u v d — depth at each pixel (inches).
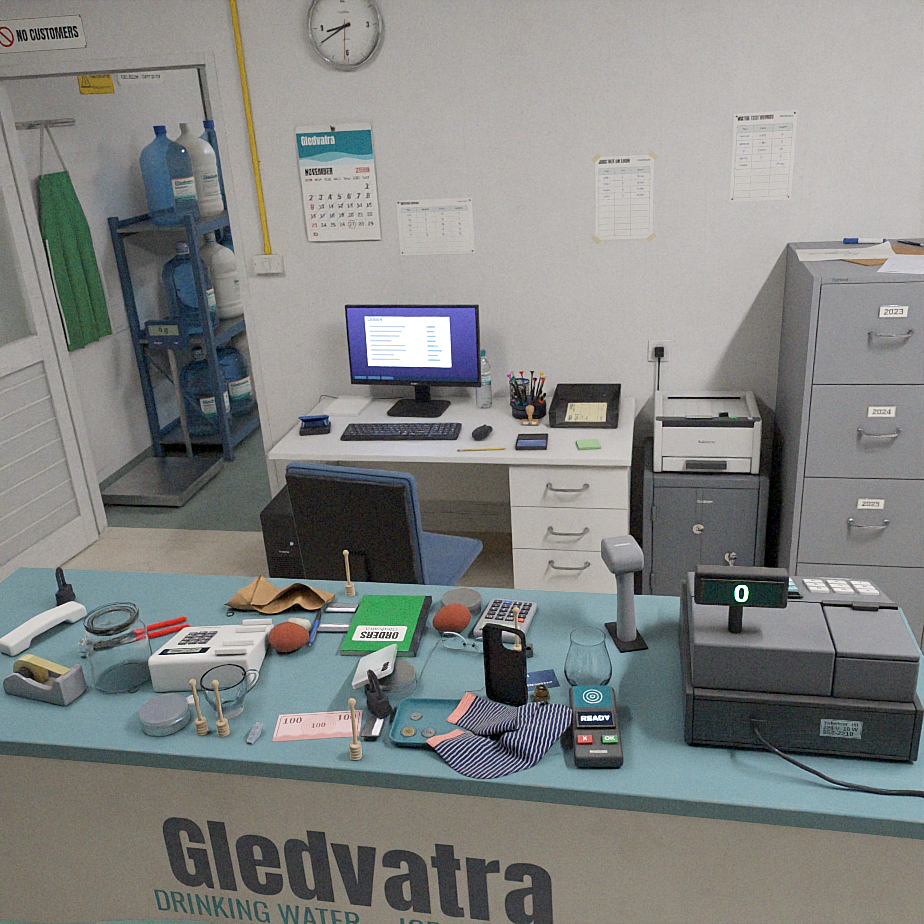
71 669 68.44
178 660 67.66
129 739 63.90
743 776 56.97
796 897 57.75
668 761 58.57
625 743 60.37
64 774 66.15
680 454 131.68
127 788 65.48
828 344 112.99
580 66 129.04
